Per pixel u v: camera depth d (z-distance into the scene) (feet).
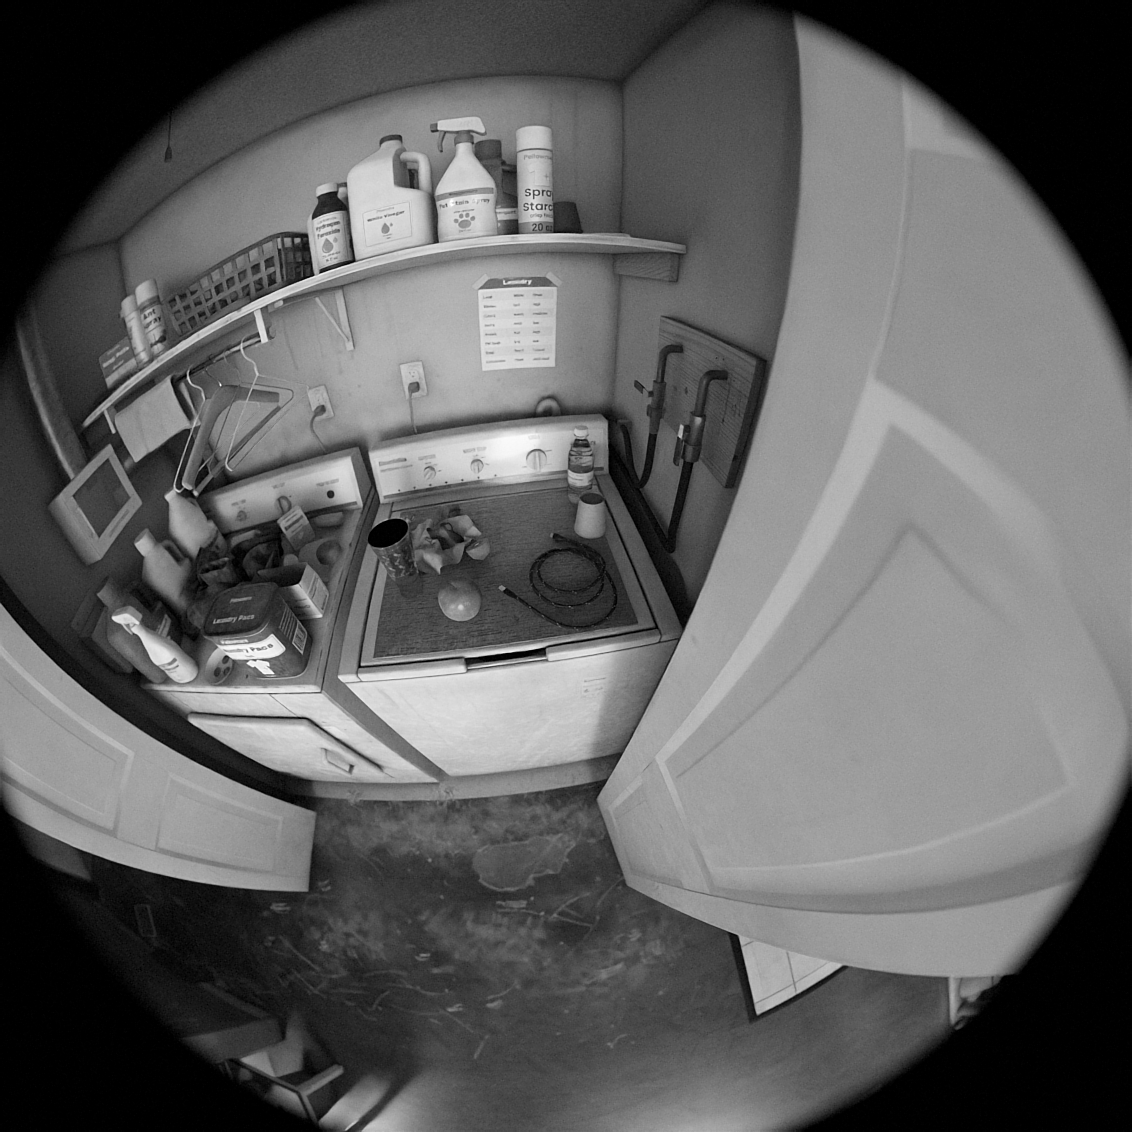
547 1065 1.386
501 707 2.600
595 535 2.802
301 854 2.918
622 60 0.713
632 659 2.382
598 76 0.971
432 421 3.426
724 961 2.328
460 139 0.948
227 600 1.678
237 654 1.660
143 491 2.046
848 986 1.461
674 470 2.508
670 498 2.661
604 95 1.172
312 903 2.636
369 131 1.111
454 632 2.229
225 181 0.842
